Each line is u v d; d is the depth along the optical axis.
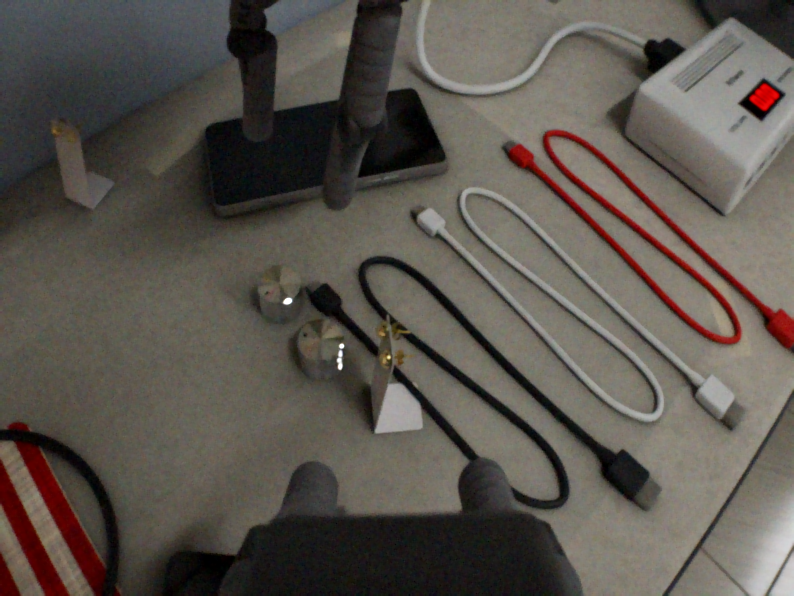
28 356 0.366
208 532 0.318
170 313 0.388
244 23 0.257
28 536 0.307
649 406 0.367
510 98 0.511
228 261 0.411
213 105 0.492
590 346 0.388
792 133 0.499
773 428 0.361
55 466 0.331
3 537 0.305
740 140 0.435
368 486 0.336
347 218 0.434
